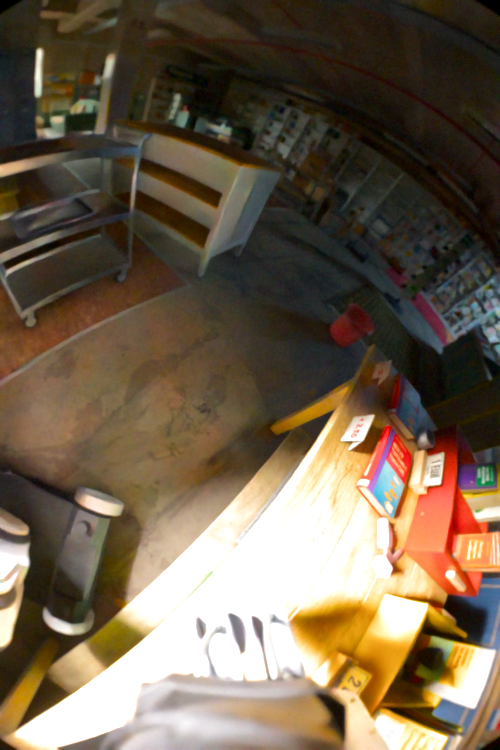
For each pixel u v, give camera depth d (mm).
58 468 711
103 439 861
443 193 3654
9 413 684
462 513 424
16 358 790
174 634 169
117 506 651
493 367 2138
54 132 2372
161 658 141
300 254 2535
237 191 1058
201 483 959
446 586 323
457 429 517
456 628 188
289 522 315
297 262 2374
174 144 874
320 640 216
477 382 2042
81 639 378
